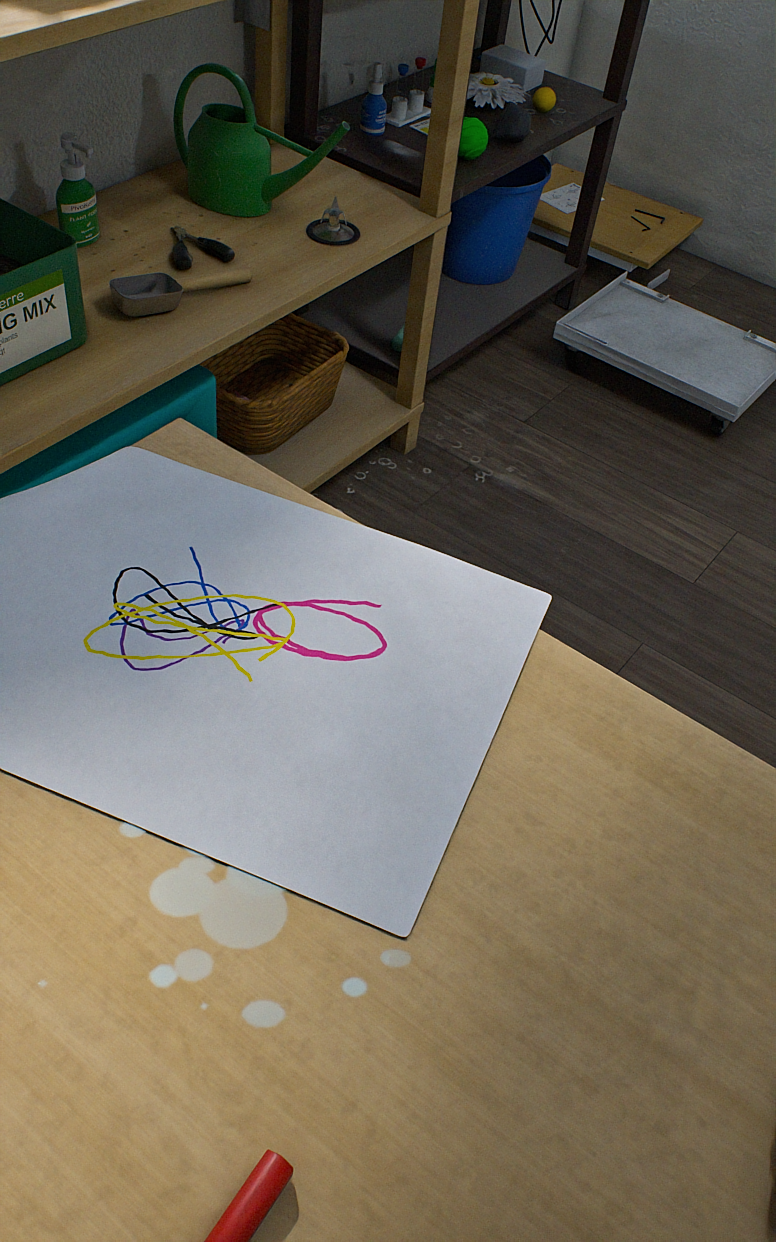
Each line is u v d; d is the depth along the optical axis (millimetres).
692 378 2066
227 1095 362
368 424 1836
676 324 2202
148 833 428
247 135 1498
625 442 2044
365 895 418
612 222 2448
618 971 407
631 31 1958
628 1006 398
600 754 478
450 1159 355
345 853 430
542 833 446
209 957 395
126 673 482
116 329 1335
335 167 1712
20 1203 334
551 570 1776
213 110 1534
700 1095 378
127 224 1520
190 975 390
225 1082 365
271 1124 357
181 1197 340
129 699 472
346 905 414
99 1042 370
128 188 1595
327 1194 344
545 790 462
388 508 1844
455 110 1519
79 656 486
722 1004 402
